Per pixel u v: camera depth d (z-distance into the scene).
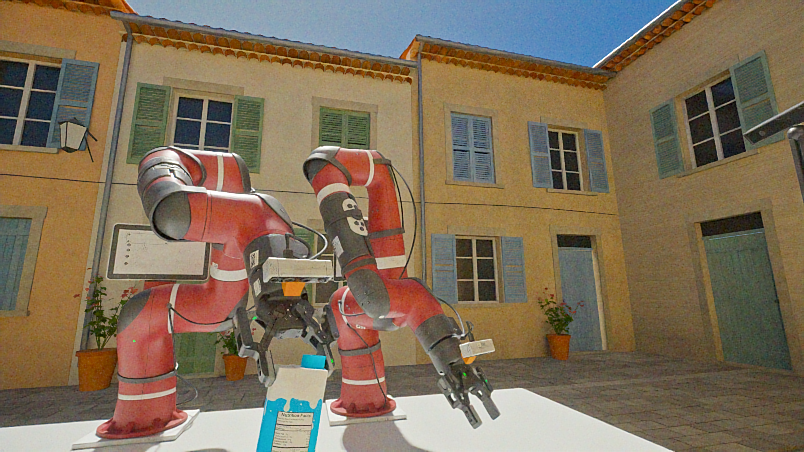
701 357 6.370
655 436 3.015
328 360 0.484
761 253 5.724
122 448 0.889
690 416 3.490
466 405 0.700
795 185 5.262
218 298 1.010
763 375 5.201
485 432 0.971
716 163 6.220
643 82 7.693
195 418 1.106
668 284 6.990
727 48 6.188
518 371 5.650
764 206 5.584
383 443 0.904
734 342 6.021
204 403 4.073
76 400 4.247
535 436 0.940
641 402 3.960
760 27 5.751
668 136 7.063
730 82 6.292
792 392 4.303
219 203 0.574
